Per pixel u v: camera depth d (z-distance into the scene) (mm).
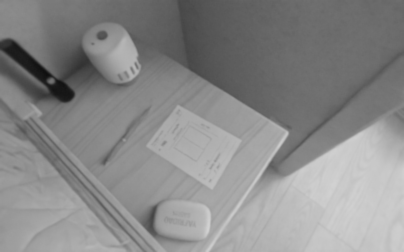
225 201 348
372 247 949
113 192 362
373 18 351
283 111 704
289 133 781
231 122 410
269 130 399
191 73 465
